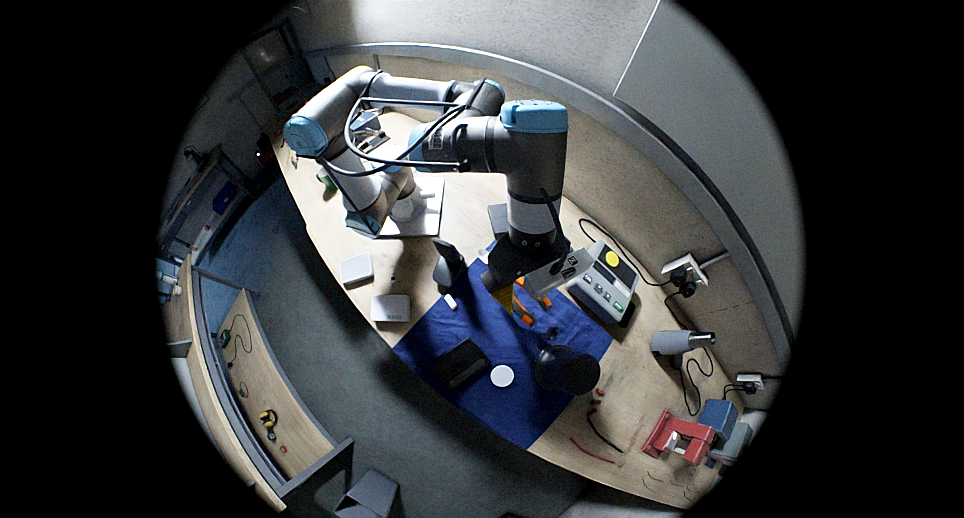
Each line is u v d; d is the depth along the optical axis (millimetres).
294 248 1461
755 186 149
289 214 1583
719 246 308
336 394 1095
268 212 1582
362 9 339
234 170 1372
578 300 547
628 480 317
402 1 288
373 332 1300
